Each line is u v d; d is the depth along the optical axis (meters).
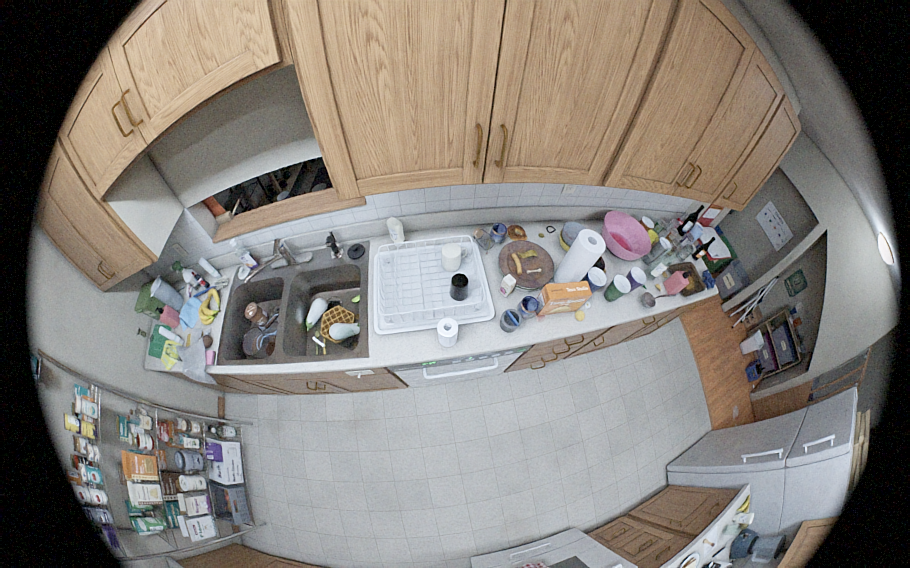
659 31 0.213
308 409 1.521
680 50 0.235
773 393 1.185
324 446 1.407
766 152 0.424
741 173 0.566
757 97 0.235
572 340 1.137
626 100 0.399
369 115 0.401
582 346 1.434
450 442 1.509
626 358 1.835
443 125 0.458
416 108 0.412
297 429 1.435
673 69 0.290
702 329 1.991
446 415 1.599
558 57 0.328
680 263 1.171
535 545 1.042
